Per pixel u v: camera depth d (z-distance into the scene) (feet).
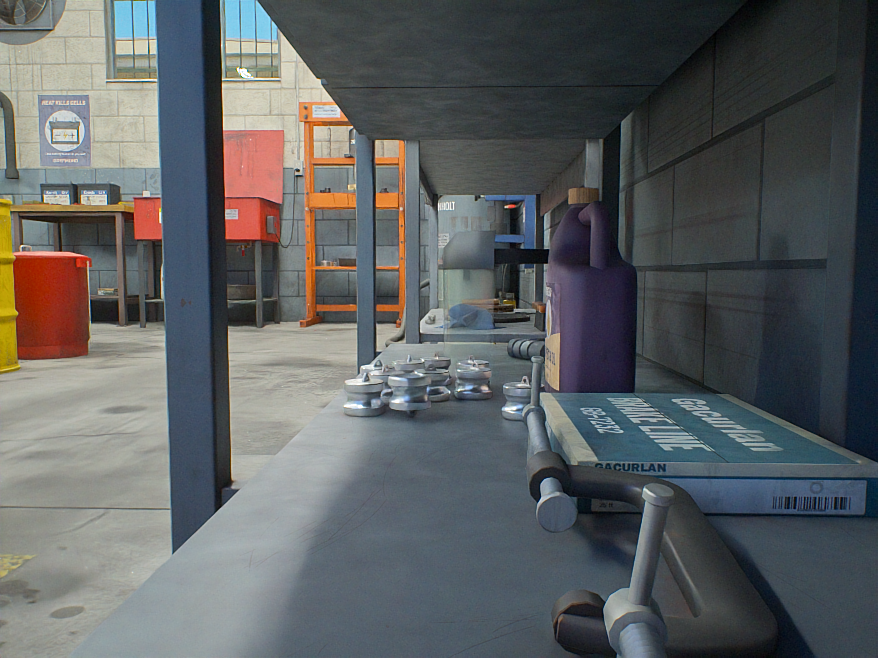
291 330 15.841
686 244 4.214
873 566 1.408
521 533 1.583
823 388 2.130
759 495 1.690
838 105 2.051
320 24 2.997
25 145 18.546
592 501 1.709
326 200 17.065
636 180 5.478
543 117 4.786
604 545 1.514
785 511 1.694
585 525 1.633
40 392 7.650
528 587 1.311
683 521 1.394
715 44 3.759
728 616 1.078
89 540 3.437
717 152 3.713
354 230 18.440
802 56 2.782
